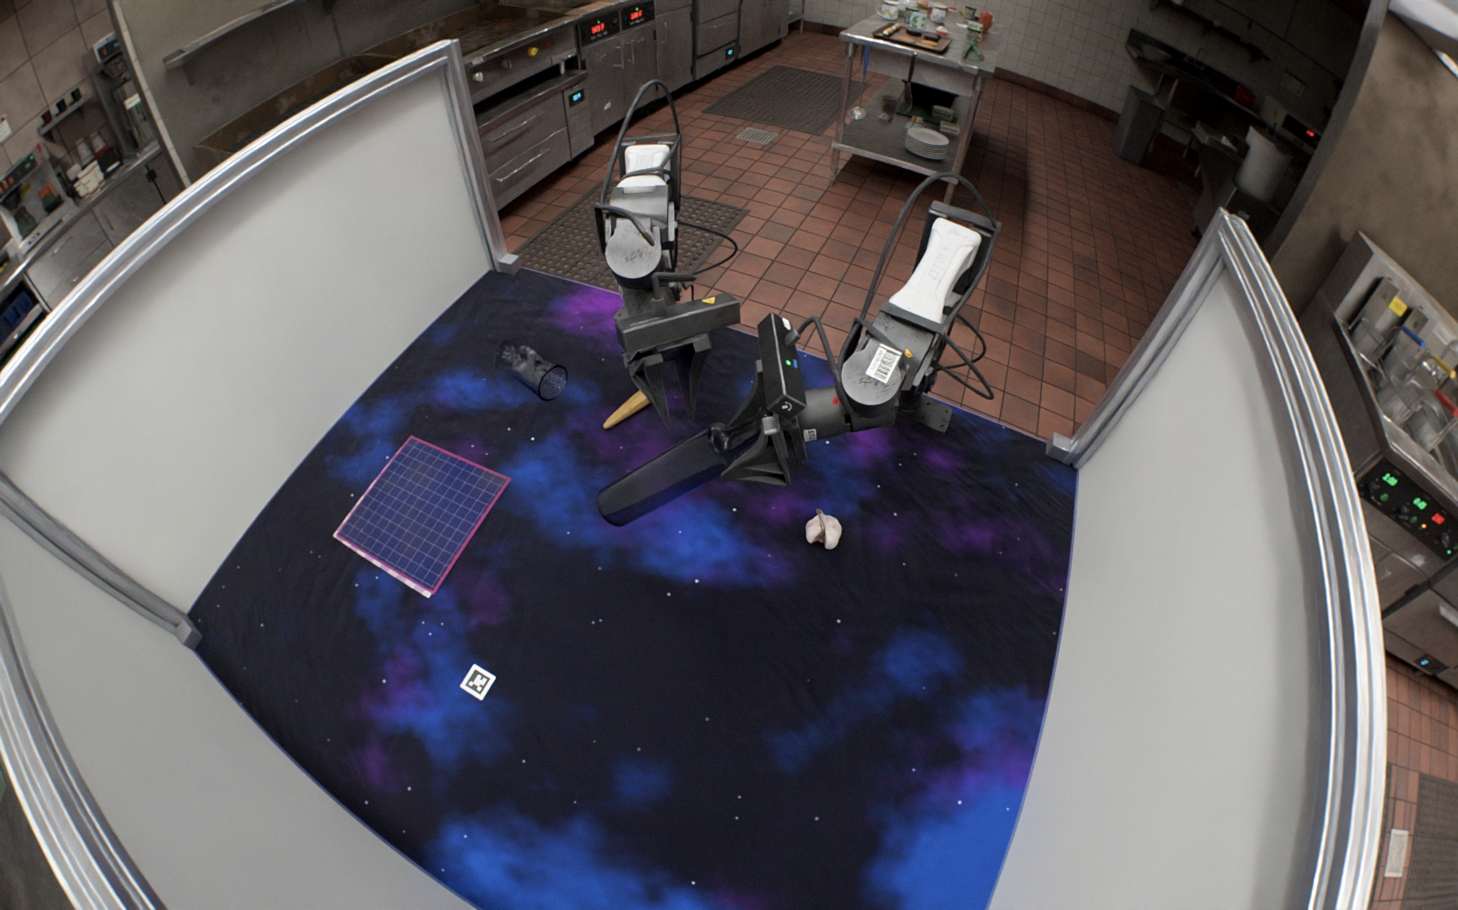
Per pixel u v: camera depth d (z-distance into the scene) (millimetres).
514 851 630
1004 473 992
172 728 433
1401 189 769
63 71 1444
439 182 1070
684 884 614
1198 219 2901
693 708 760
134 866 160
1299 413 347
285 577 852
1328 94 2565
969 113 2271
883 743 724
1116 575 698
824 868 624
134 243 503
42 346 408
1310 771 216
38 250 1574
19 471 423
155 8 1062
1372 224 939
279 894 309
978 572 877
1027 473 992
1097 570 767
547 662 795
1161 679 485
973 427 1055
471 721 736
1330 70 2370
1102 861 414
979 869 603
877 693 768
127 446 614
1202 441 567
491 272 1338
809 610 846
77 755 229
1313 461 308
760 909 592
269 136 656
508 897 590
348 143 819
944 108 3019
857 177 3045
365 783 665
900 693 766
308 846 443
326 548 891
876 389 532
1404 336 917
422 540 905
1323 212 1067
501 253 1317
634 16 2782
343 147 814
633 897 602
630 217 562
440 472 986
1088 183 3327
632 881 615
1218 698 374
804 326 557
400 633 809
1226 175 2420
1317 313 1214
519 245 2610
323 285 909
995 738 716
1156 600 565
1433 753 851
